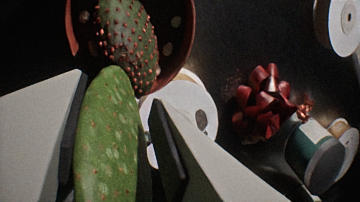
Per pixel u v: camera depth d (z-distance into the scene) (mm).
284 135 443
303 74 423
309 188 374
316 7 395
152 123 68
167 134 56
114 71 79
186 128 58
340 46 381
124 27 91
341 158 383
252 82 369
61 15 1112
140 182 61
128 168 57
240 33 372
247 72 390
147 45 101
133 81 92
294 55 408
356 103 492
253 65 390
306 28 403
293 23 393
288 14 387
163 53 128
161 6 119
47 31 1108
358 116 506
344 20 370
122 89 76
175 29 125
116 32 88
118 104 68
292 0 384
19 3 418
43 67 1138
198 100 331
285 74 411
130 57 90
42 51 1120
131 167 59
